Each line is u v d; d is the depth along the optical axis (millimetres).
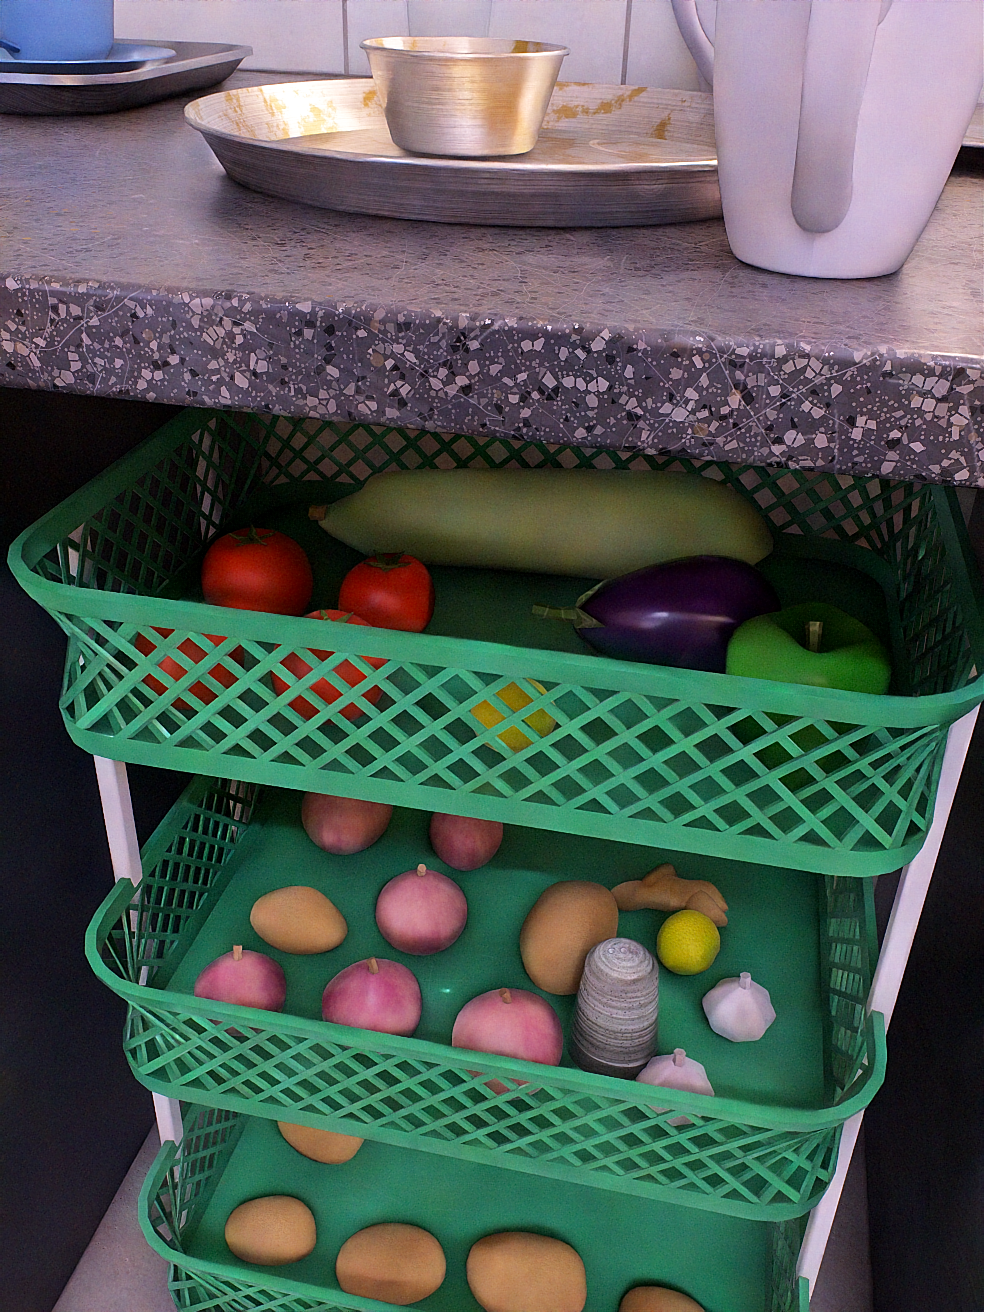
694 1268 882
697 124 610
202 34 872
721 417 327
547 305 339
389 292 346
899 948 627
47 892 775
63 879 793
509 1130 653
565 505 723
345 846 871
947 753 563
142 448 668
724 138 371
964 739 558
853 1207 946
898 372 312
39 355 363
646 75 824
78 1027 842
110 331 354
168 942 781
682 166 413
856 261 370
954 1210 703
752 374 320
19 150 543
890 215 360
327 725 610
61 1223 857
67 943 810
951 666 557
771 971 807
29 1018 774
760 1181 669
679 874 888
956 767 566
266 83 811
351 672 582
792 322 331
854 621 554
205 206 445
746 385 322
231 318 343
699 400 326
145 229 409
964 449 318
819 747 487
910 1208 811
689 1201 652
